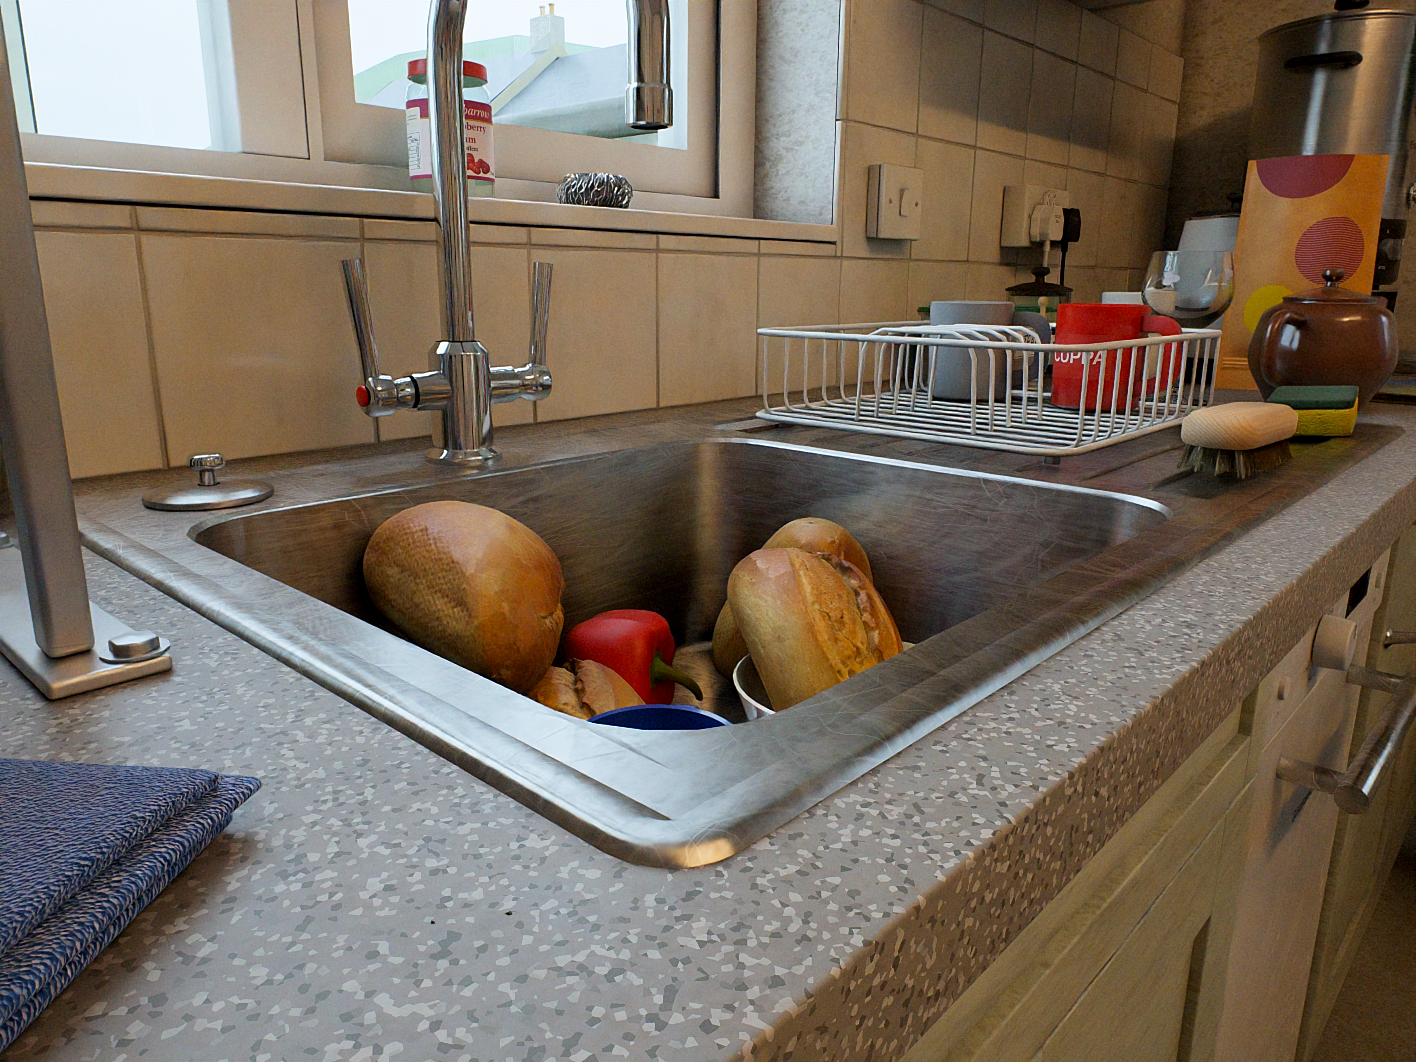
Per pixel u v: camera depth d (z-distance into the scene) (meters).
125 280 0.617
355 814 0.239
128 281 0.619
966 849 0.226
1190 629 0.372
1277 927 0.858
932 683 0.311
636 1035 0.170
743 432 0.824
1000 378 0.964
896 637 0.586
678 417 0.899
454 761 0.264
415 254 0.760
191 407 0.659
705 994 0.180
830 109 1.127
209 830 0.215
